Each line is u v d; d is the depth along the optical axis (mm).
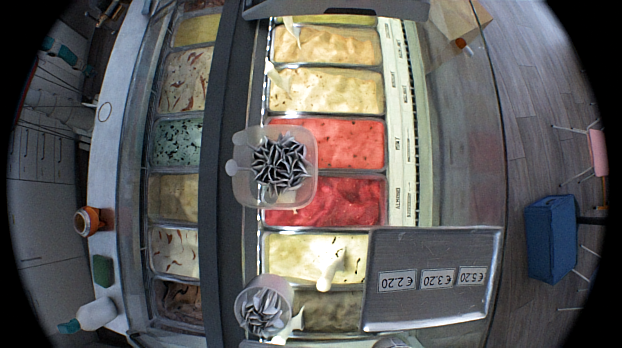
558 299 1503
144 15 710
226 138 440
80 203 1624
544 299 1513
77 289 1292
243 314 316
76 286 1292
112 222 683
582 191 1546
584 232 1524
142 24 716
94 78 1693
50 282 1037
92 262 678
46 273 1024
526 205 1563
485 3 1652
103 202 687
